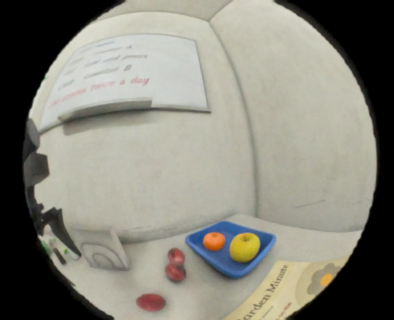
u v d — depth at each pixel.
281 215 0.484
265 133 0.556
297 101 0.351
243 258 0.195
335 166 0.229
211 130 0.513
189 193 0.450
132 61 0.332
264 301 0.061
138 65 0.348
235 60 0.599
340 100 0.134
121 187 0.336
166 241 0.346
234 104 0.600
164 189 0.407
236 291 0.117
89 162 0.280
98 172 0.297
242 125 0.613
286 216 0.455
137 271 0.176
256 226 0.370
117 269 0.155
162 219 0.393
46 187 0.134
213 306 0.084
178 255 0.229
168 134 0.425
